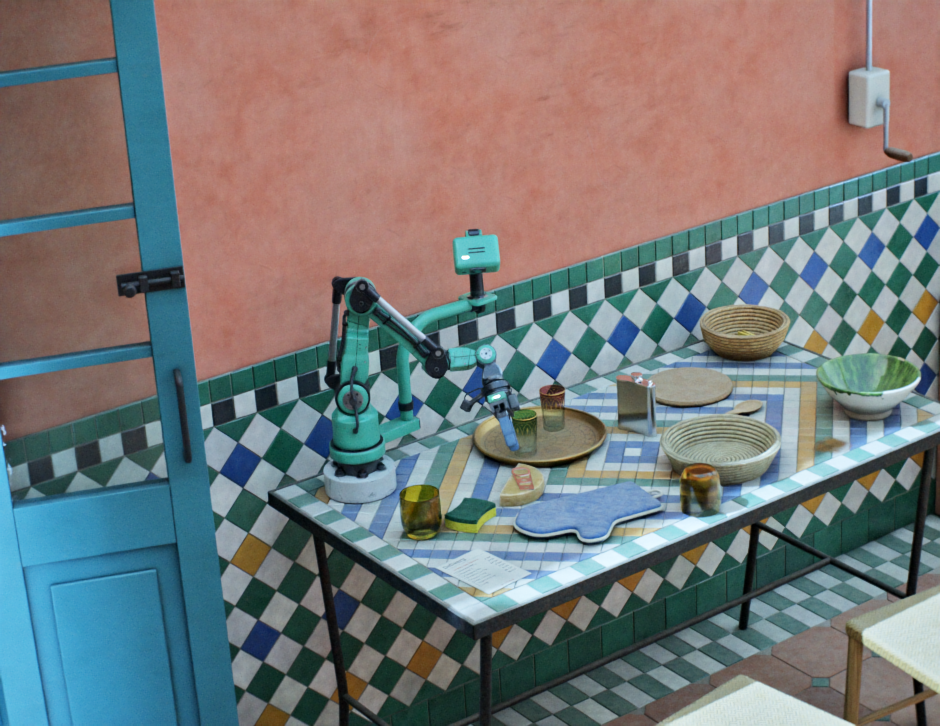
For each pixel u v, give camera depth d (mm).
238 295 4062
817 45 4802
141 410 4000
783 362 4612
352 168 4137
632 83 4503
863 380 4389
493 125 4313
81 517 3850
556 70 4371
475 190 4333
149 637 3974
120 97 3792
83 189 3800
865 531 5380
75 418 3923
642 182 4599
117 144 3816
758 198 4825
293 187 4068
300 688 4418
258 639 4315
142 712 4028
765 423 4178
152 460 3865
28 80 3544
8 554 3841
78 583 3899
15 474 3872
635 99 4521
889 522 5429
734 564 5115
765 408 4389
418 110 4192
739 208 4797
